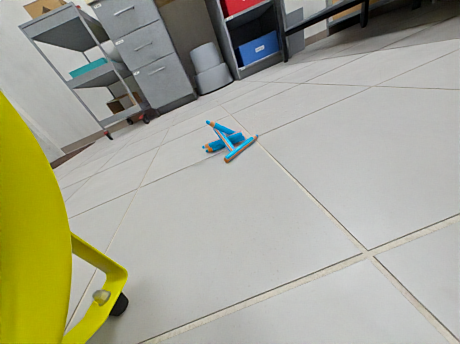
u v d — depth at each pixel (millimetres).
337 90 487
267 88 875
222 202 271
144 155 685
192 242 227
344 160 247
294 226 191
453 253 126
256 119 540
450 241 133
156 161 565
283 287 149
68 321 198
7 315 83
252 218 223
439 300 111
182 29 1817
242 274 170
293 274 153
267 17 1724
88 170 847
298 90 634
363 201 186
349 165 236
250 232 206
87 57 1786
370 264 139
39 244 93
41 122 1997
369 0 1542
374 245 149
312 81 665
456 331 99
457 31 521
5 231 90
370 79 463
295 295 141
